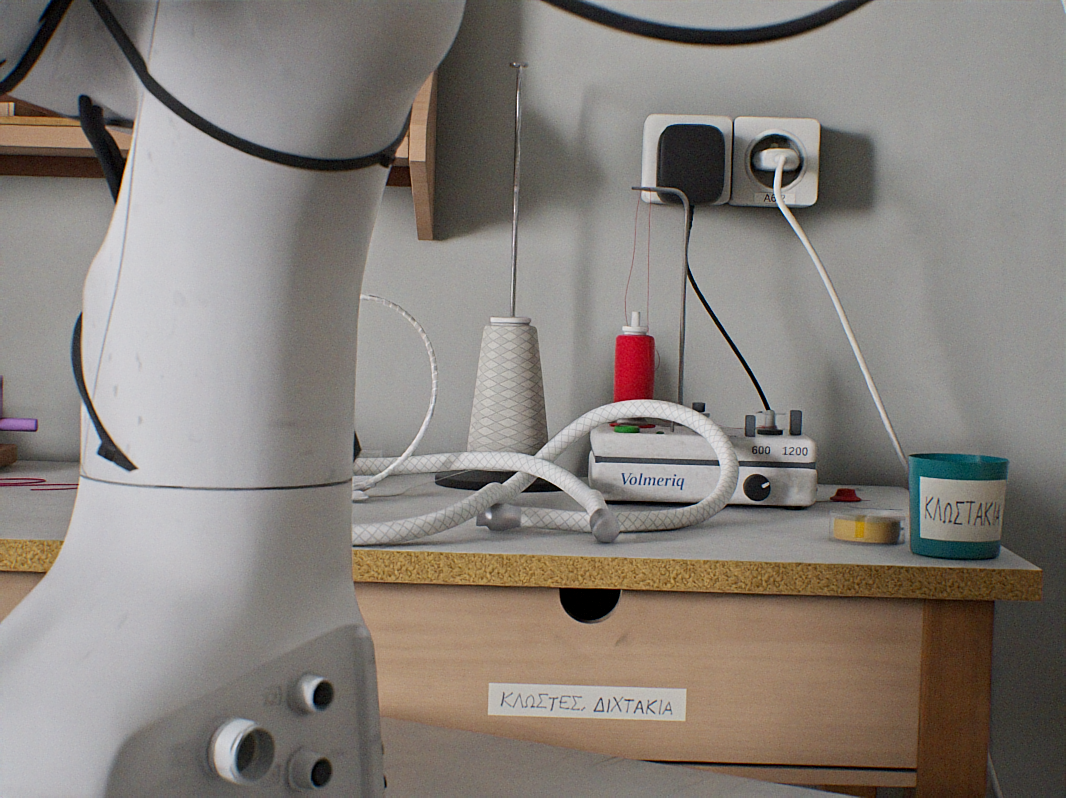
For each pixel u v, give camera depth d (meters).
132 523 0.786
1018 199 1.543
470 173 1.544
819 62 1.537
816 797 0.898
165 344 0.777
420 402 1.555
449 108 1.541
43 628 0.765
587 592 1.466
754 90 1.539
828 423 1.554
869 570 1.108
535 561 1.109
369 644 0.807
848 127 1.540
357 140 0.759
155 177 0.764
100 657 0.745
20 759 0.723
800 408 1.554
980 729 1.134
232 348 0.777
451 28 0.751
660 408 1.368
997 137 1.540
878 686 1.135
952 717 1.134
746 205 1.531
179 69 0.744
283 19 0.711
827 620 1.133
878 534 1.186
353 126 0.751
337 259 0.793
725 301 1.549
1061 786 1.571
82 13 0.799
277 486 0.789
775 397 1.553
